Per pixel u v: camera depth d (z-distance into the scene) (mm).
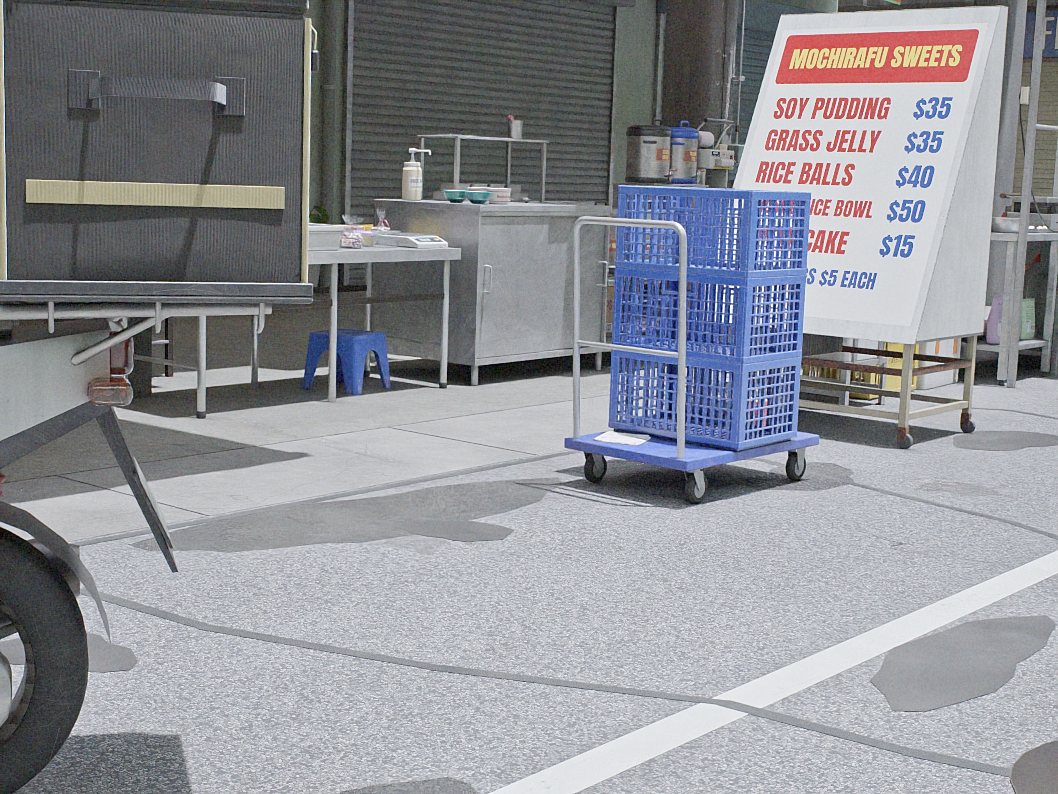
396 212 7517
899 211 6117
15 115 2030
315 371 6996
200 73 2088
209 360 7919
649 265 5064
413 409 6553
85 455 5305
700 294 5361
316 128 12393
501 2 13851
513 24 14025
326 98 12312
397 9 12886
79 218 2071
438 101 13402
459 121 13634
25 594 2287
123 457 2283
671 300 5027
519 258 7441
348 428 6028
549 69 14481
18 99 2028
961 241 6112
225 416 6210
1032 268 9311
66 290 2066
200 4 2077
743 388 4882
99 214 2078
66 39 2033
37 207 2054
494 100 13934
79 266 2080
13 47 2017
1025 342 8247
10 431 2168
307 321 10027
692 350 4991
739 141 17083
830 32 6582
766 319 5199
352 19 12483
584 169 15062
